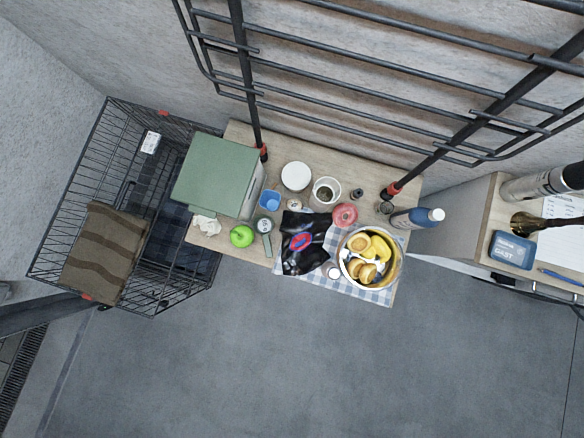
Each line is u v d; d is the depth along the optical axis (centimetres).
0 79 70.1
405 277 140.7
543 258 61.5
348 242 71.3
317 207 70.4
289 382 133.1
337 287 76.0
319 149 82.6
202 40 43.5
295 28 41.6
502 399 131.5
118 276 81.3
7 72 71.1
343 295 139.4
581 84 35.8
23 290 94.5
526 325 136.8
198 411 131.3
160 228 142.3
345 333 136.6
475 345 135.4
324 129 72.7
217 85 53.7
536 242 62.2
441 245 79.5
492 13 30.6
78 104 93.4
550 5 25.3
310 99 49.0
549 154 52.8
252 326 137.3
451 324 137.0
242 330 137.0
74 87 90.2
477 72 39.1
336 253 77.6
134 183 86.6
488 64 37.2
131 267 83.0
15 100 74.8
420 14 33.3
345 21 37.6
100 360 135.0
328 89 54.4
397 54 40.4
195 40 52.2
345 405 131.4
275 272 76.7
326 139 78.7
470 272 110.2
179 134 124.3
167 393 132.6
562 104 40.0
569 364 133.9
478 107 46.1
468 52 36.4
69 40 68.1
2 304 88.7
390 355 134.9
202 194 59.7
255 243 78.3
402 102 42.7
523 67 36.0
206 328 137.2
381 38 38.5
